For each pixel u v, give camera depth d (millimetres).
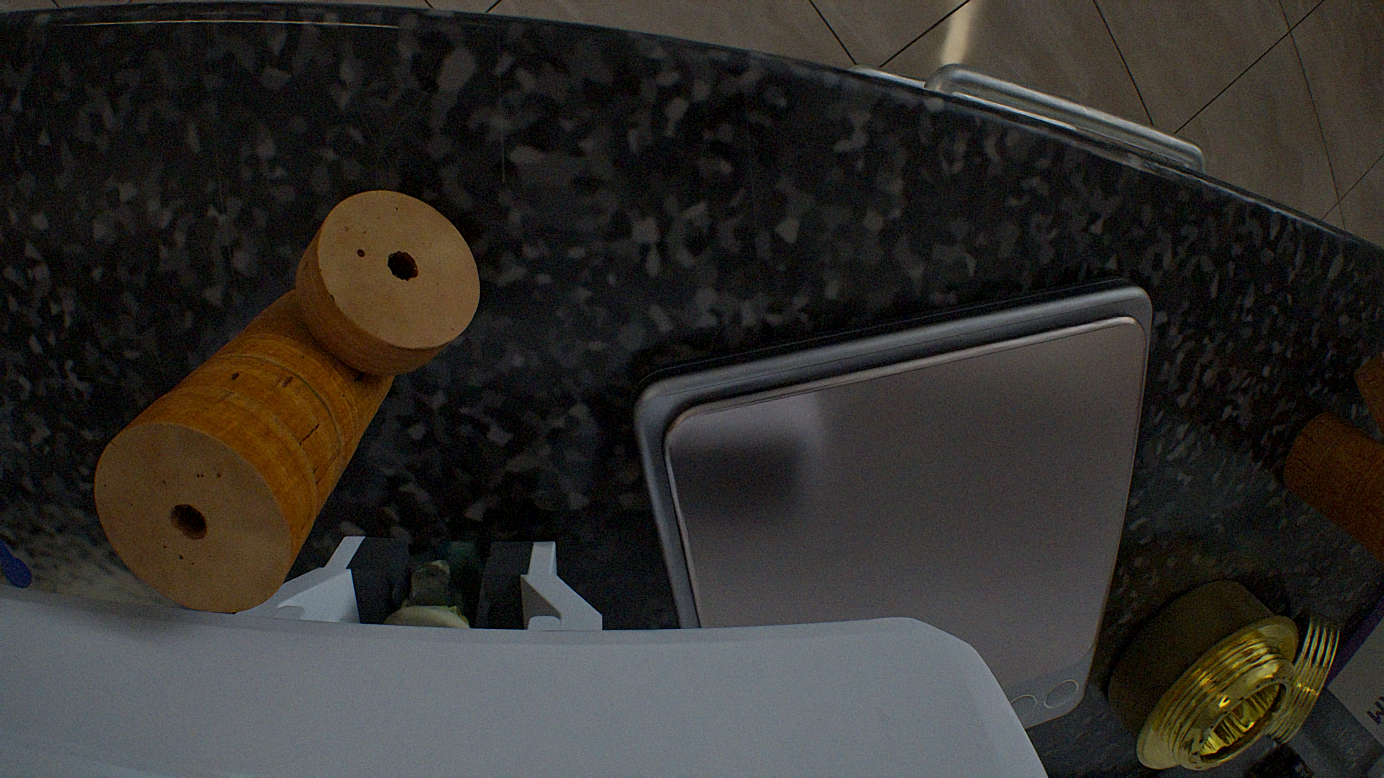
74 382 139
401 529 165
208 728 82
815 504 155
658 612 184
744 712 97
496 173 135
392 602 149
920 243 151
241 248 133
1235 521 203
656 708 97
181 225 129
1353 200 1138
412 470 159
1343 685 250
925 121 140
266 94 122
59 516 152
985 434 154
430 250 126
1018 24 951
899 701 99
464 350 149
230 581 91
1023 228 152
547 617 130
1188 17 962
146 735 78
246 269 135
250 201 130
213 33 116
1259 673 181
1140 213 154
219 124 123
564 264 144
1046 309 148
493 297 145
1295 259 165
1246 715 205
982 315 148
